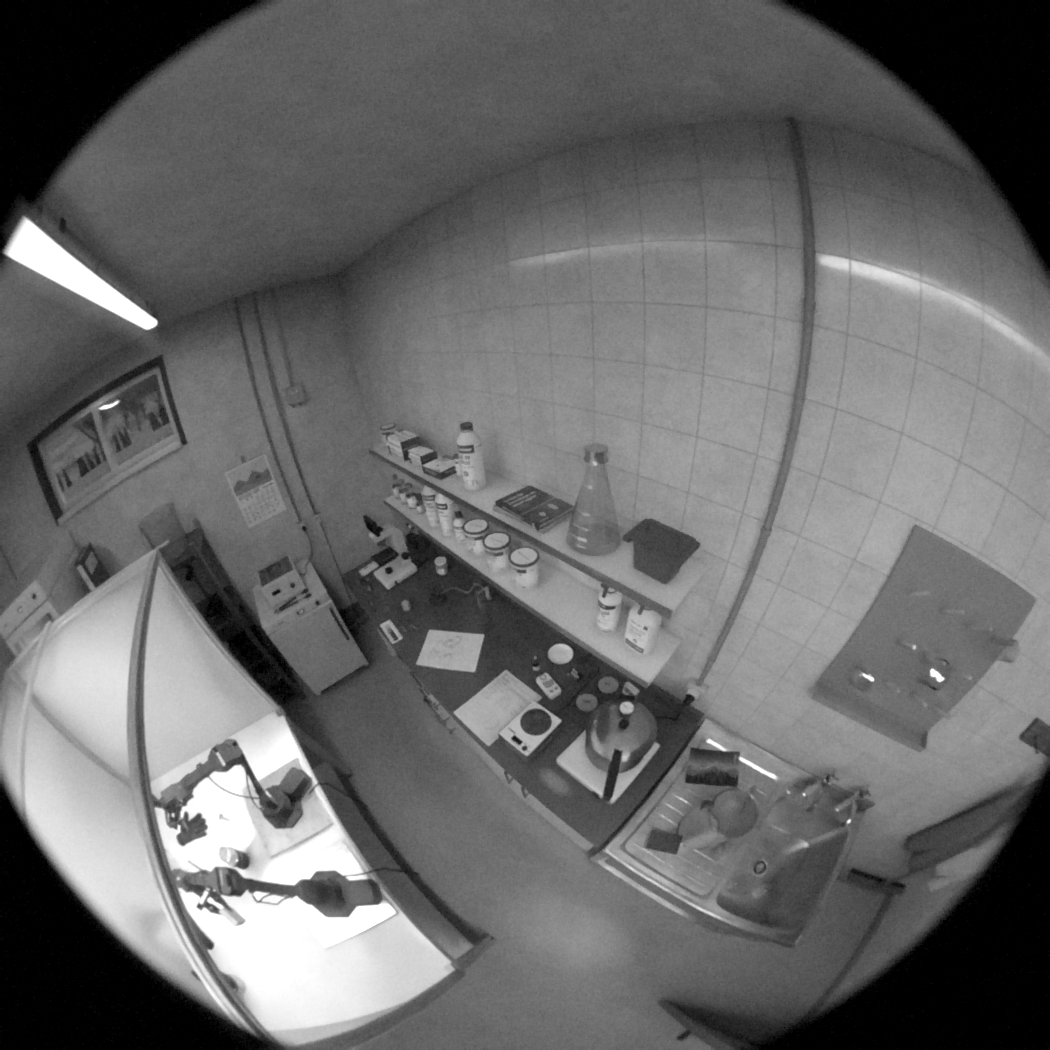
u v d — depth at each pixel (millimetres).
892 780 489
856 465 492
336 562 2398
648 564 836
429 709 2181
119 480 1156
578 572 1313
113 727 622
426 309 1275
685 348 675
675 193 486
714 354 634
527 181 688
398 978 371
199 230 448
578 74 242
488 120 404
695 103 268
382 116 319
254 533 1982
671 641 1042
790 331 489
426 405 1602
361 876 711
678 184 468
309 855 747
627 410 866
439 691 1376
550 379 1004
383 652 2610
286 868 662
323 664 2131
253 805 856
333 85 180
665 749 1068
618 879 1152
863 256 297
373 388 1998
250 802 863
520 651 1536
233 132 178
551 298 859
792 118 193
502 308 999
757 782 866
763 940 355
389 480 2449
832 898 556
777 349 527
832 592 617
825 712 698
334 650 2168
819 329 442
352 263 1560
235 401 1622
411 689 2320
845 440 494
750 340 561
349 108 260
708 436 733
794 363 514
